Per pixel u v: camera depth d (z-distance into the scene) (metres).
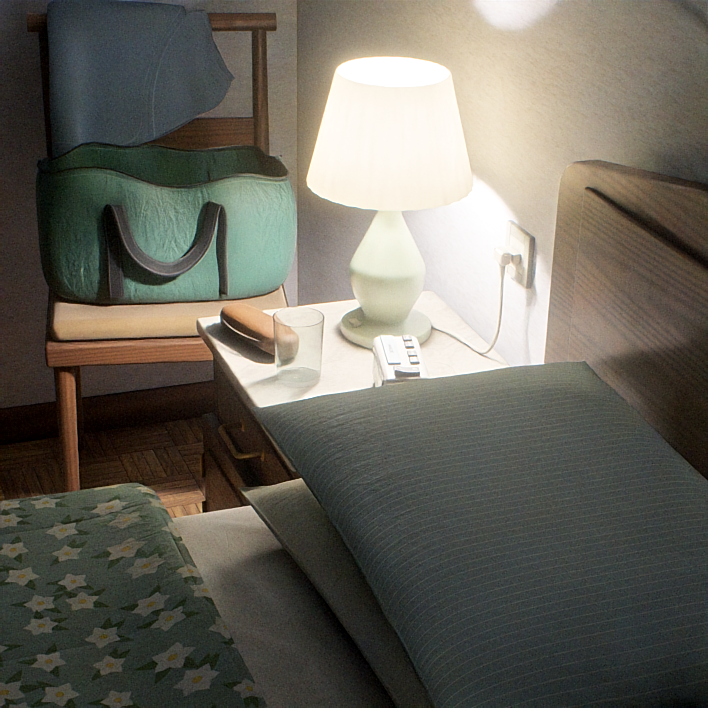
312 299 3.172
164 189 2.568
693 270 1.661
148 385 3.237
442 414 1.666
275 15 2.764
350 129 2.119
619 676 1.316
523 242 2.182
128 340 2.618
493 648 1.329
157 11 2.708
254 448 2.243
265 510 1.780
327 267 3.047
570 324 1.969
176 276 2.626
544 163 2.104
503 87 2.183
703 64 1.707
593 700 1.299
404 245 2.255
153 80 2.756
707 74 1.703
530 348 2.240
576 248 1.920
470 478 1.550
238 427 2.274
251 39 2.960
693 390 1.701
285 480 2.115
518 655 1.321
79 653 1.536
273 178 2.601
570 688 1.301
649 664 1.327
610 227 1.815
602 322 1.871
